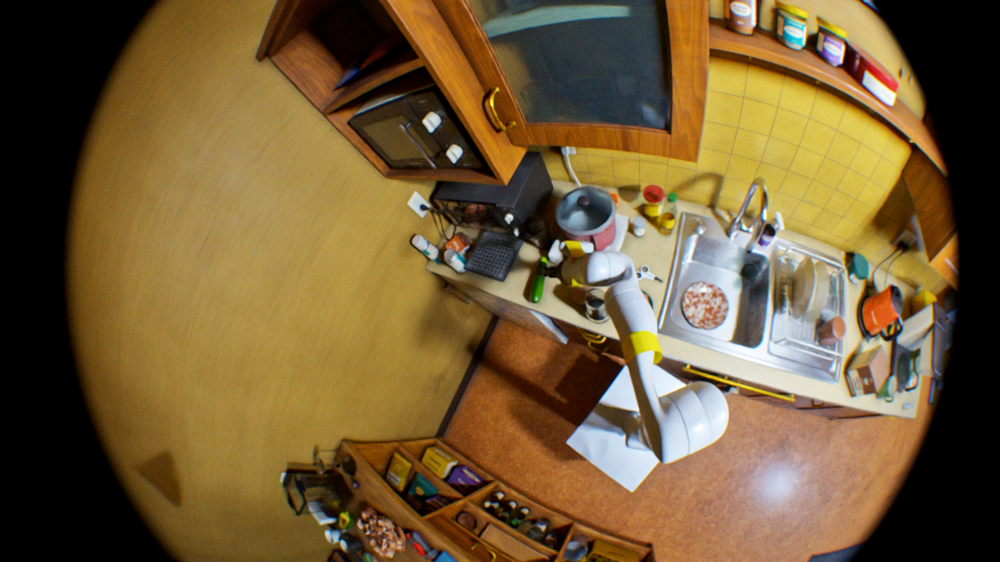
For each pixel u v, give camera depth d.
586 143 0.541
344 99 0.564
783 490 0.678
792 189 0.549
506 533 0.900
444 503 1.023
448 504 1.024
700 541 0.789
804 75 0.259
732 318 0.813
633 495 1.145
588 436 0.868
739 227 0.725
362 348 1.069
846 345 0.372
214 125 0.376
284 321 0.740
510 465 1.507
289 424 0.766
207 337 0.477
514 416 1.659
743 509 0.771
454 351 1.664
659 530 0.955
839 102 0.219
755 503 0.748
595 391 1.545
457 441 1.707
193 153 0.345
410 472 1.228
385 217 1.033
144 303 0.255
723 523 0.788
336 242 0.872
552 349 1.776
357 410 1.085
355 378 1.056
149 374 0.242
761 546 0.519
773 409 0.992
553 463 1.423
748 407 1.088
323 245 0.829
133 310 0.210
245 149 0.496
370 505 0.805
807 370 0.479
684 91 0.319
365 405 1.125
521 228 1.028
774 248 0.690
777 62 0.221
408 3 0.293
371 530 0.665
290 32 0.380
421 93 0.505
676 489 1.057
